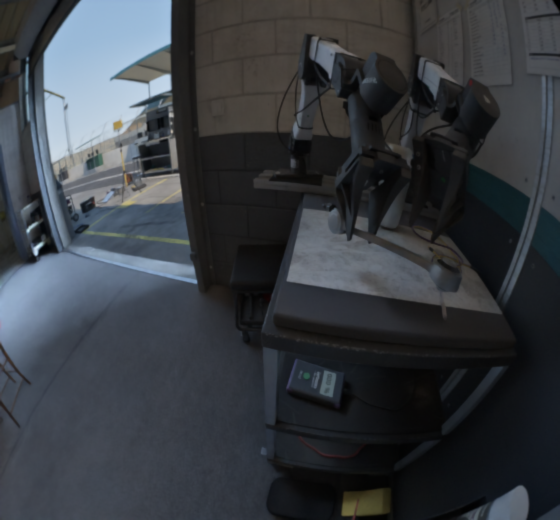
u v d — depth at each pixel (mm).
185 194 1288
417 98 388
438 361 245
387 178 267
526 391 145
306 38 364
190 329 1385
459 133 196
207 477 713
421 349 256
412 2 460
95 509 437
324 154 1080
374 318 283
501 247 295
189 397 1016
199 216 1447
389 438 402
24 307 1364
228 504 629
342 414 472
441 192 253
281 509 600
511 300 248
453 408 401
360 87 236
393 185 251
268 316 326
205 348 1272
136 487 604
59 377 919
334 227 353
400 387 501
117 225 2930
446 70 418
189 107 1088
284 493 652
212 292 1678
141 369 1113
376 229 302
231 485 695
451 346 241
